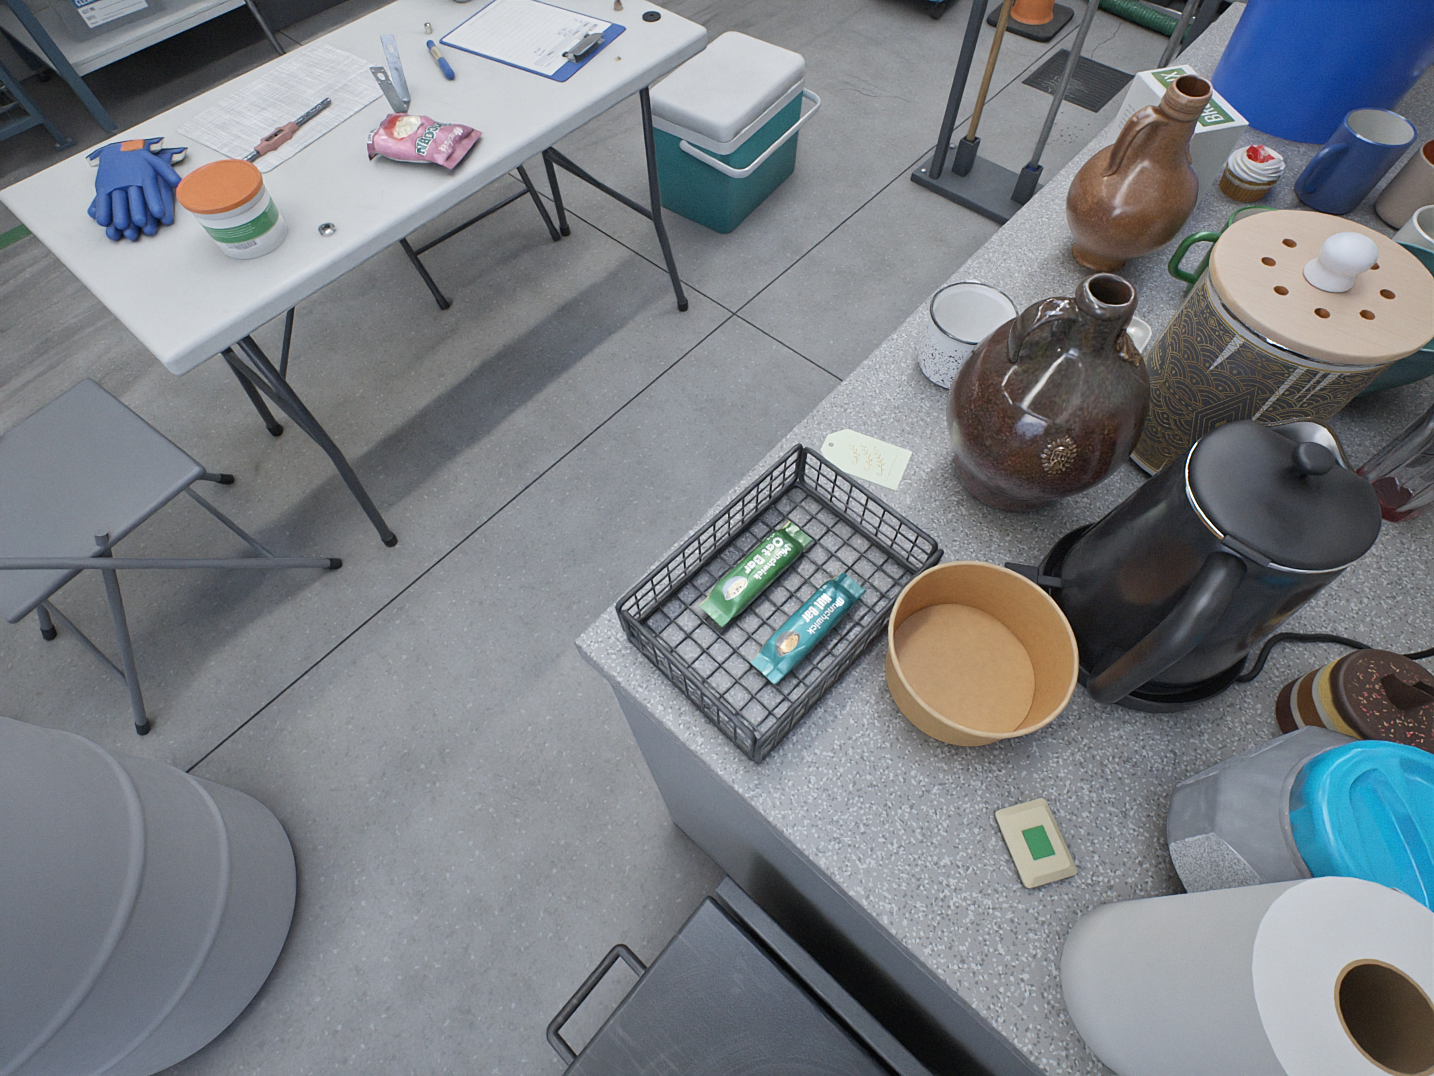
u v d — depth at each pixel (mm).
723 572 704
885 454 772
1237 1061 355
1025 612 636
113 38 2508
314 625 1672
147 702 1589
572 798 1475
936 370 799
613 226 2341
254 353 1274
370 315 2162
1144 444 728
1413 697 541
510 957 1339
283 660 1632
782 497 748
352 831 1451
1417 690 536
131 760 1135
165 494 1325
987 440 633
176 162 1328
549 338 2103
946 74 2736
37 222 1251
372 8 3053
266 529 1802
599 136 2582
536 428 1942
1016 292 888
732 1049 721
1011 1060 572
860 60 2793
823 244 2281
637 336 2101
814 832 590
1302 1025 332
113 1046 1029
